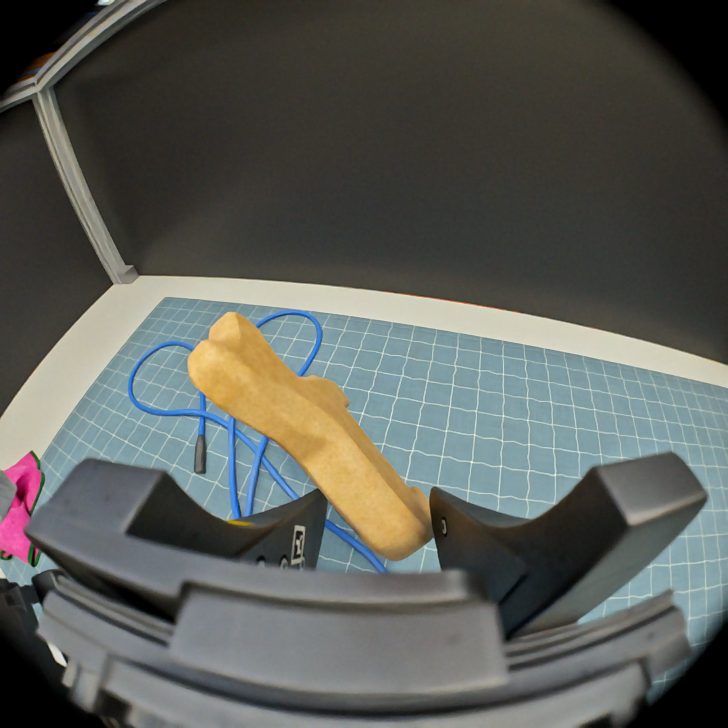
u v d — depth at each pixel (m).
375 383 0.398
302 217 0.456
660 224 0.276
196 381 0.079
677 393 0.337
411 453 0.332
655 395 0.342
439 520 0.116
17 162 0.309
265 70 0.286
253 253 0.535
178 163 0.417
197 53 0.267
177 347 0.473
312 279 0.547
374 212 0.420
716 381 0.338
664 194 0.246
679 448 0.283
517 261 0.408
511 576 0.051
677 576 0.186
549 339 0.429
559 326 0.446
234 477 0.319
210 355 0.078
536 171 0.306
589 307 0.416
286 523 0.083
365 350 0.437
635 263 0.333
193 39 0.248
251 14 0.222
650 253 0.312
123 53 0.254
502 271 0.428
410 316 0.479
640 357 0.391
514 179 0.324
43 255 0.450
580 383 0.371
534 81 0.225
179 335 0.493
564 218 0.335
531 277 0.418
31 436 0.367
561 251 0.371
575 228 0.339
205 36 0.246
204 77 0.297
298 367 0.425
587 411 0.342
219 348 0.082
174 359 0.455
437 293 0.496
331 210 0.435
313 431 0.107
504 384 0.382
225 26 0.235
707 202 0.216
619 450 0.300
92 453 0.346
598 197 0.295
